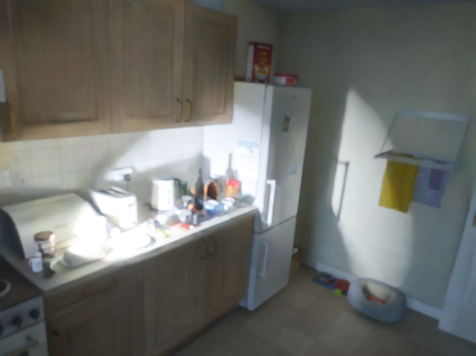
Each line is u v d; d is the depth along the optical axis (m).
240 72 3.010
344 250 3.357
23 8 1.405
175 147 2.626
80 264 1.631
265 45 2.487
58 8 1.503
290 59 3.363
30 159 1.856
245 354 2.403
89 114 1.718
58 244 1.753
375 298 3.010
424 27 2.642
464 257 2.602
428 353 2.534
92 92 1.707
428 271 2.921
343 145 3.186
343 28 3.009
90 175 2.143
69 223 1.804
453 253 2.783
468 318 2.659
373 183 3.078
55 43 1.525
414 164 2.481
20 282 1.482
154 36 1.900
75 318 1.611
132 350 1.941
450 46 2.562
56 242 1.709
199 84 2.234
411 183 2.722
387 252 3.106
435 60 2.635
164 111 2.068
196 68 2.186
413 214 2.918
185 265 2.127
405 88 2.793
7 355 1.311
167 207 2.299
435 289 2.912
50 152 1.928
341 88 3.108
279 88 2.382
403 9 2.707
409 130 2.827
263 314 2.827
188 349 2.410
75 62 1.608
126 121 1.882
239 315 2.794
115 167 2.266
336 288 3.244
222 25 2.283
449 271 2.823
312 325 2.740
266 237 2.702
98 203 2.009
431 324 2.855
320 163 3.356
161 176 2.297
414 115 2.773
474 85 2.514
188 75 2.145
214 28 2.229
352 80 3.037
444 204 2.763
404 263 3.031
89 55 1.654
